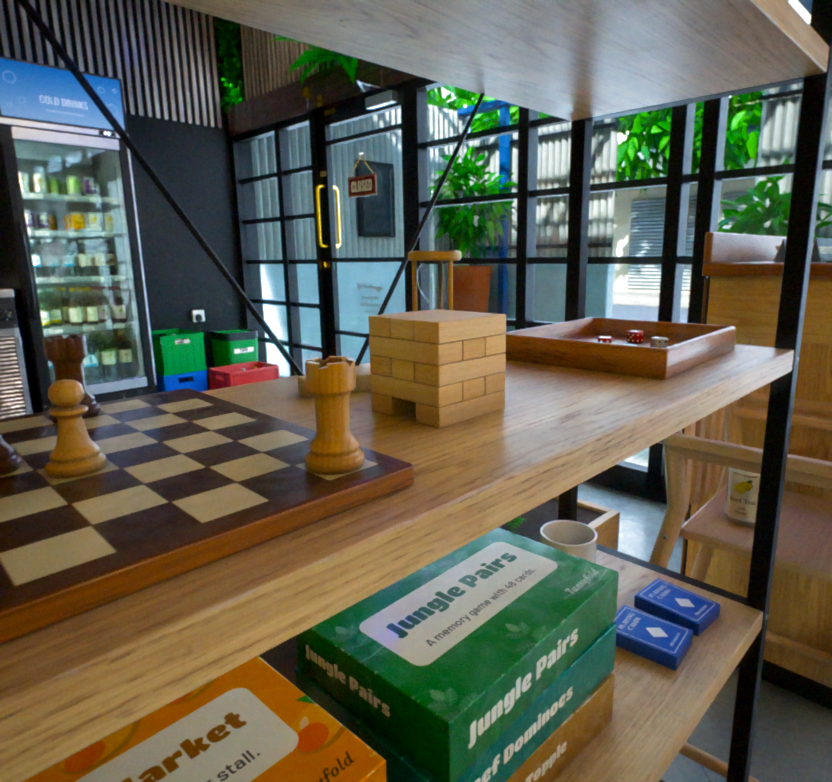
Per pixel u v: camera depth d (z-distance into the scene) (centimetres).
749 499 102.6
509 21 51.2
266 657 82.3
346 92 340.5
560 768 55.9
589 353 60.8
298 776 37.2
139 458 31.9
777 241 169.7
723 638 75.6
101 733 18.0
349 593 24.6
